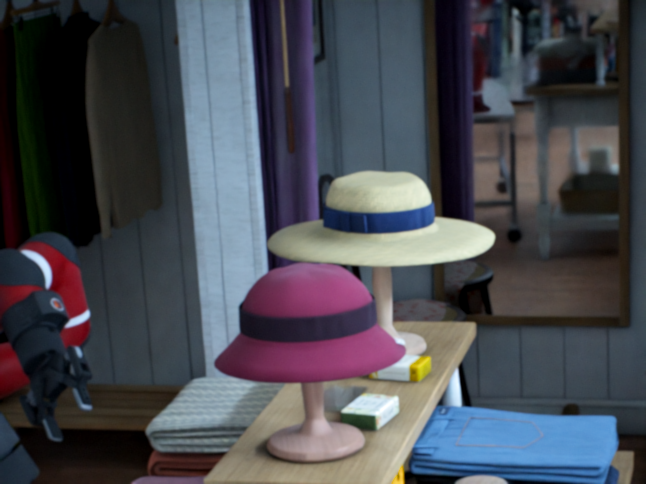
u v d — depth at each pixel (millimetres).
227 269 4213
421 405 2593
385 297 2832
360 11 5240
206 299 4248
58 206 5273
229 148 4112
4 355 3104
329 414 2572
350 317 2311
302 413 2582
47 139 5208
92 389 5643
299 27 4076
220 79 4062
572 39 5121
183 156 5504
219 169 4134
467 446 2784
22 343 2666
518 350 5484
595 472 2712
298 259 2707
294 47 4109
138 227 5617
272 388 2945
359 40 5269
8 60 5116
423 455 2768
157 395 5549
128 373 5790
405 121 5320
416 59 5252
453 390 3010
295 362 2293
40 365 2670
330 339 2304
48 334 2672
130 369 5784
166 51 5404
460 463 2748
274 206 4234
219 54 4043
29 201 5115
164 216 5583
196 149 4130
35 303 2673
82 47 5128
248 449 2439
